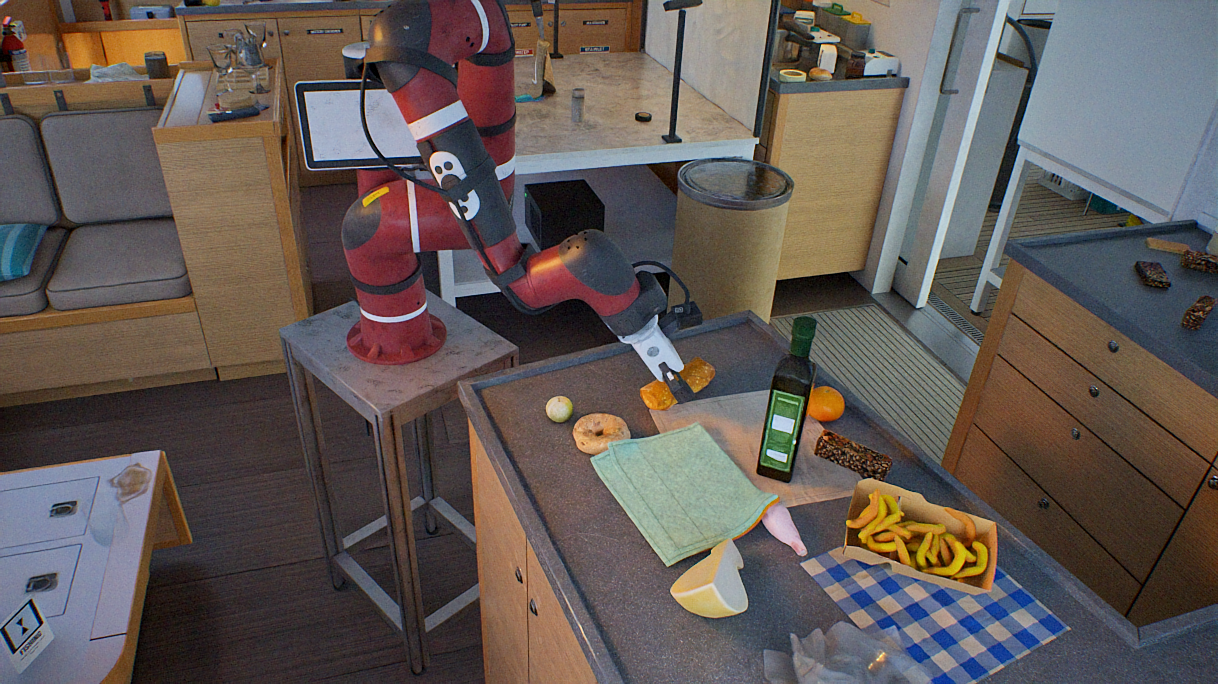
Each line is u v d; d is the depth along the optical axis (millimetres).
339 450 2733
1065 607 1136
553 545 1196
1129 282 1950
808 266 3673
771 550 1204
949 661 1056
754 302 3167
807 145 3341
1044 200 4763
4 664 1583
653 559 1181
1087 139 2940
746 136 3270
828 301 3682
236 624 2151
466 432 2836
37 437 2719
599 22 4456
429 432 2246
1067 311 1941
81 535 1867
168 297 2790
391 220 1519
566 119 3350
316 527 2446
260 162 2628
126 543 1852
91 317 2719
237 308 2863
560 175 4137
